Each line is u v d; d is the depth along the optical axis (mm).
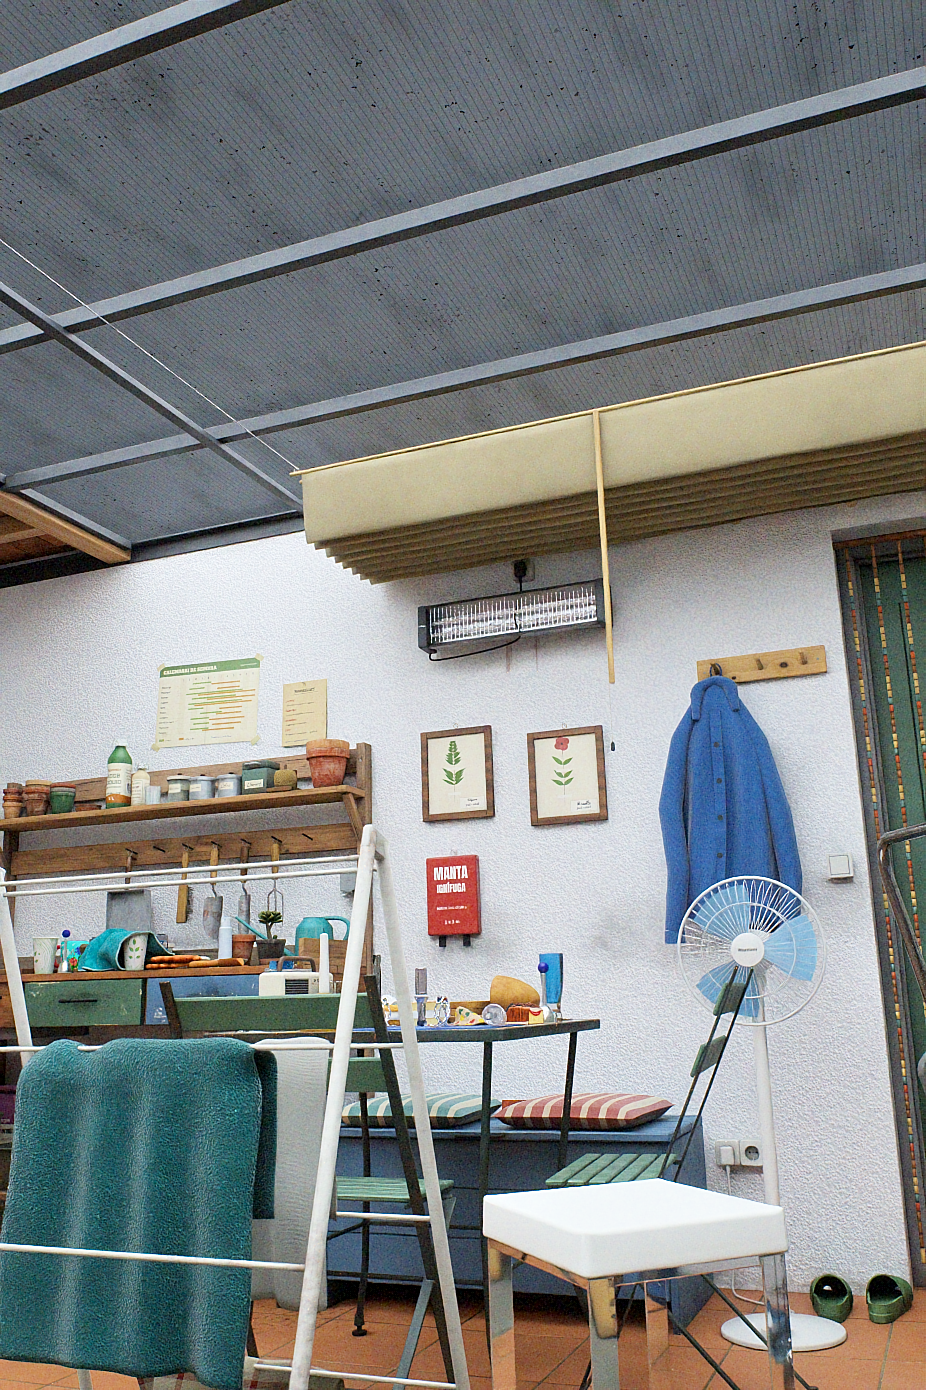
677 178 2527
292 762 3983
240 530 4302
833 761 3352
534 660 3765
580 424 3304
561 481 3308
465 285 2892
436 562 3821
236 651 4204
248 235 2676
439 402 3461
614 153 2439
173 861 4055
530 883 3610
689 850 3331
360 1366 2578
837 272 2877
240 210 2590
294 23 2091
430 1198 1332
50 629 4553
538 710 3724
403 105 2296
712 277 2885
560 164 2474
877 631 3565
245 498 4082
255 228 2652
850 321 3092
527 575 3792
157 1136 1217
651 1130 2892
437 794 3773
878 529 3504
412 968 3693
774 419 3101
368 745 3883
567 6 2072
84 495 4017
